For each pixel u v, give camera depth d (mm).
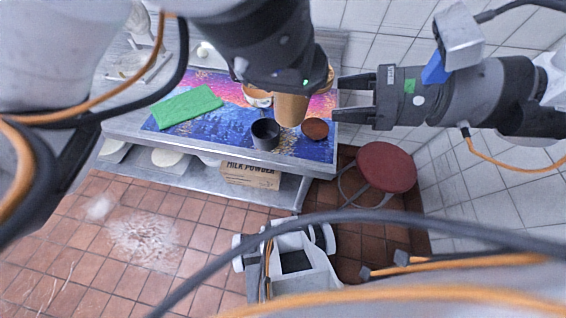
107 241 1157
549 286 59
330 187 1341
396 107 227
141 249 1133
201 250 1129
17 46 87
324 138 557
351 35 737
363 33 723
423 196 1124
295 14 111
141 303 995
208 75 719
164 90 146
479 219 775
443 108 228
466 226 76
